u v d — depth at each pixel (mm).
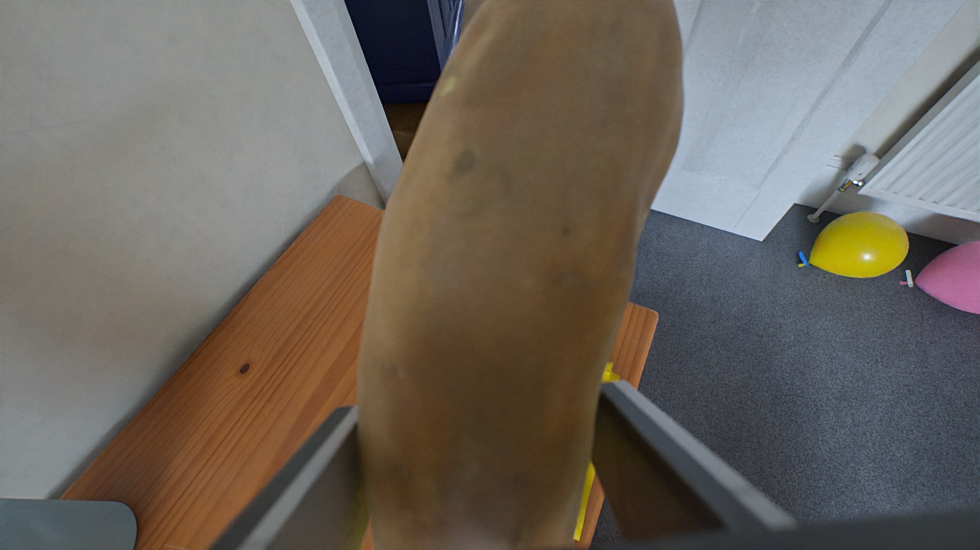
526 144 64
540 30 73
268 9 385
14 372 309
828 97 973
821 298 1283
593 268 64
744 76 1022
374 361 69
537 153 64
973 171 1114
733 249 1404
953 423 1070
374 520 70
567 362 65
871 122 1199
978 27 955
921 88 1087
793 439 1074
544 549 65
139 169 335
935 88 1075
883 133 1208
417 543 64
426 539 63
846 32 870
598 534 991
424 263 63
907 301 1259
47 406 335
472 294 62
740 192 1287
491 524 62
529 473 63
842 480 1017
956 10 771
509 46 72
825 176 1367
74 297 326
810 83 972
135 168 333
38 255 298
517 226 62
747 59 992
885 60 873
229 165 402
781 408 1117
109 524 310
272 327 420
